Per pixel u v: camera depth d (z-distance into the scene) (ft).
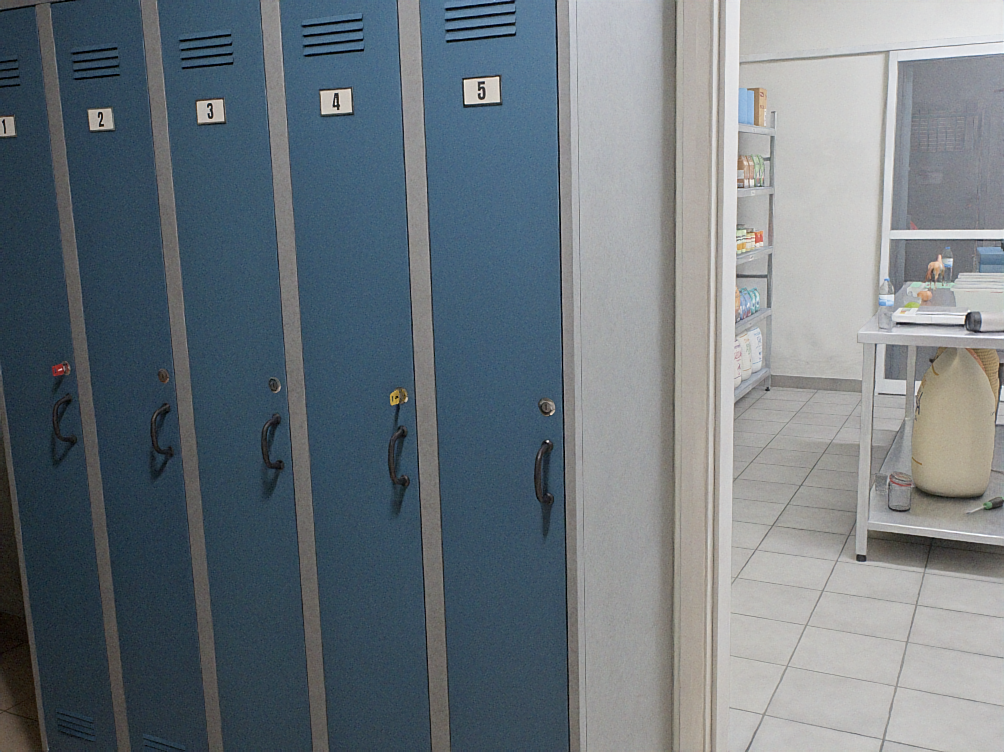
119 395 6.821
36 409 7.231
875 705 8.905
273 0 5.684
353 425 5.975
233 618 6.718
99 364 6.854
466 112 5.270
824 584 11.561
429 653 6.028
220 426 6.456
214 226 6.178
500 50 5.121
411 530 5.924
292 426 6.187
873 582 11.578
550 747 5.759
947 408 12.587
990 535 11.488
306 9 5.597
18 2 6.580
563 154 5.070
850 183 20.956
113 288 6.663
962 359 12.440
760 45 21.263
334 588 6.272
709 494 6.947
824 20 20.612
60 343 6.992
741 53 21.466
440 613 5.938
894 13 20.011
